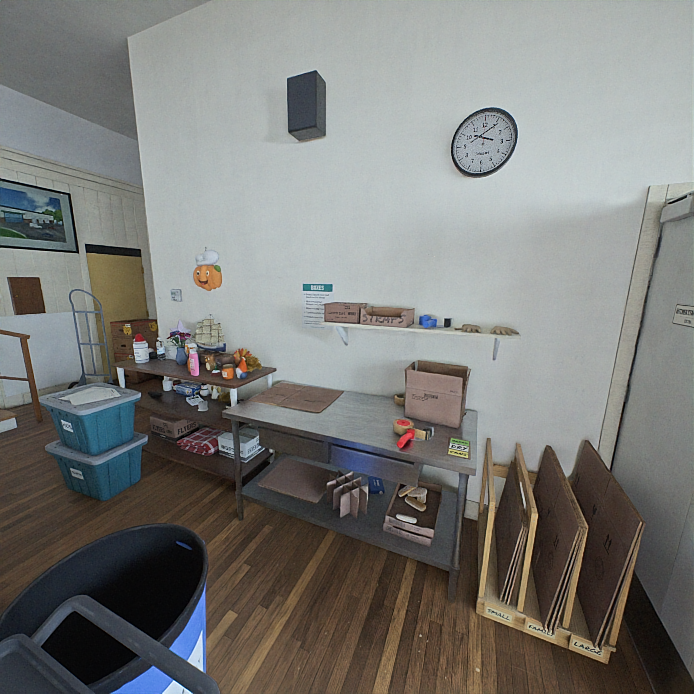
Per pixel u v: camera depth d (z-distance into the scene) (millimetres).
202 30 2359
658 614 1292
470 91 1767
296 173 2269
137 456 2511
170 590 1263
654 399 1468
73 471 2337
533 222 1762
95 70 3076
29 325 4047
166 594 1266
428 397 1832
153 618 1274
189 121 2554
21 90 3423
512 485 1748
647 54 1469
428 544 1702
